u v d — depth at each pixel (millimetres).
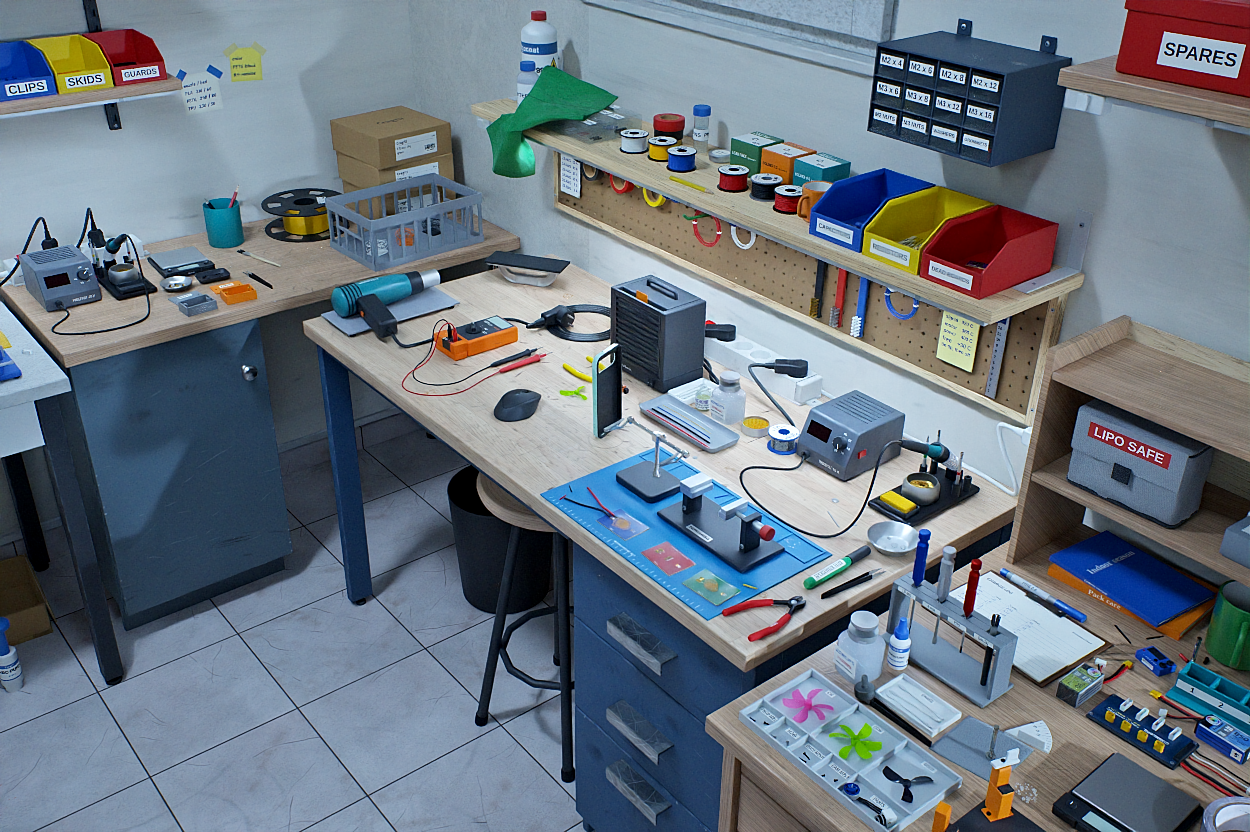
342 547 2783
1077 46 1686
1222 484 1685
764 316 2356
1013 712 1520
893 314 2006
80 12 2603
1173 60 1369
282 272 2723
